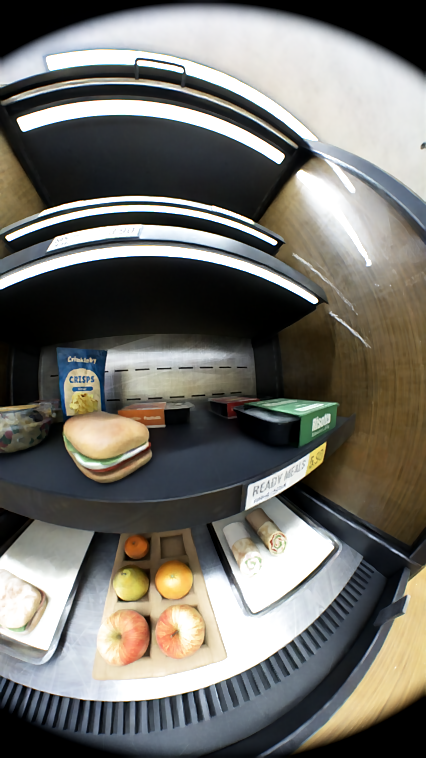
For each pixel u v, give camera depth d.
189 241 0.105
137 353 0.404
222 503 0.076
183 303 0.260
